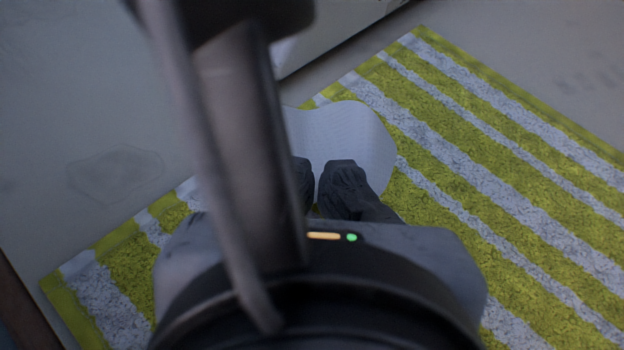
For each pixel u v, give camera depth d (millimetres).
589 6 353
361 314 60
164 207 212
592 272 213
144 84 262
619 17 348
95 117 245
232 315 62
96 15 294
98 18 292
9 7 291
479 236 220
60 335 180
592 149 260
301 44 249
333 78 280
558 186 242
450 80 283
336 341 55
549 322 197
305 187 169
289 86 272
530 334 193
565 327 196
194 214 101
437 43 303
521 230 224
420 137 253
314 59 288
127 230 204
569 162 253
